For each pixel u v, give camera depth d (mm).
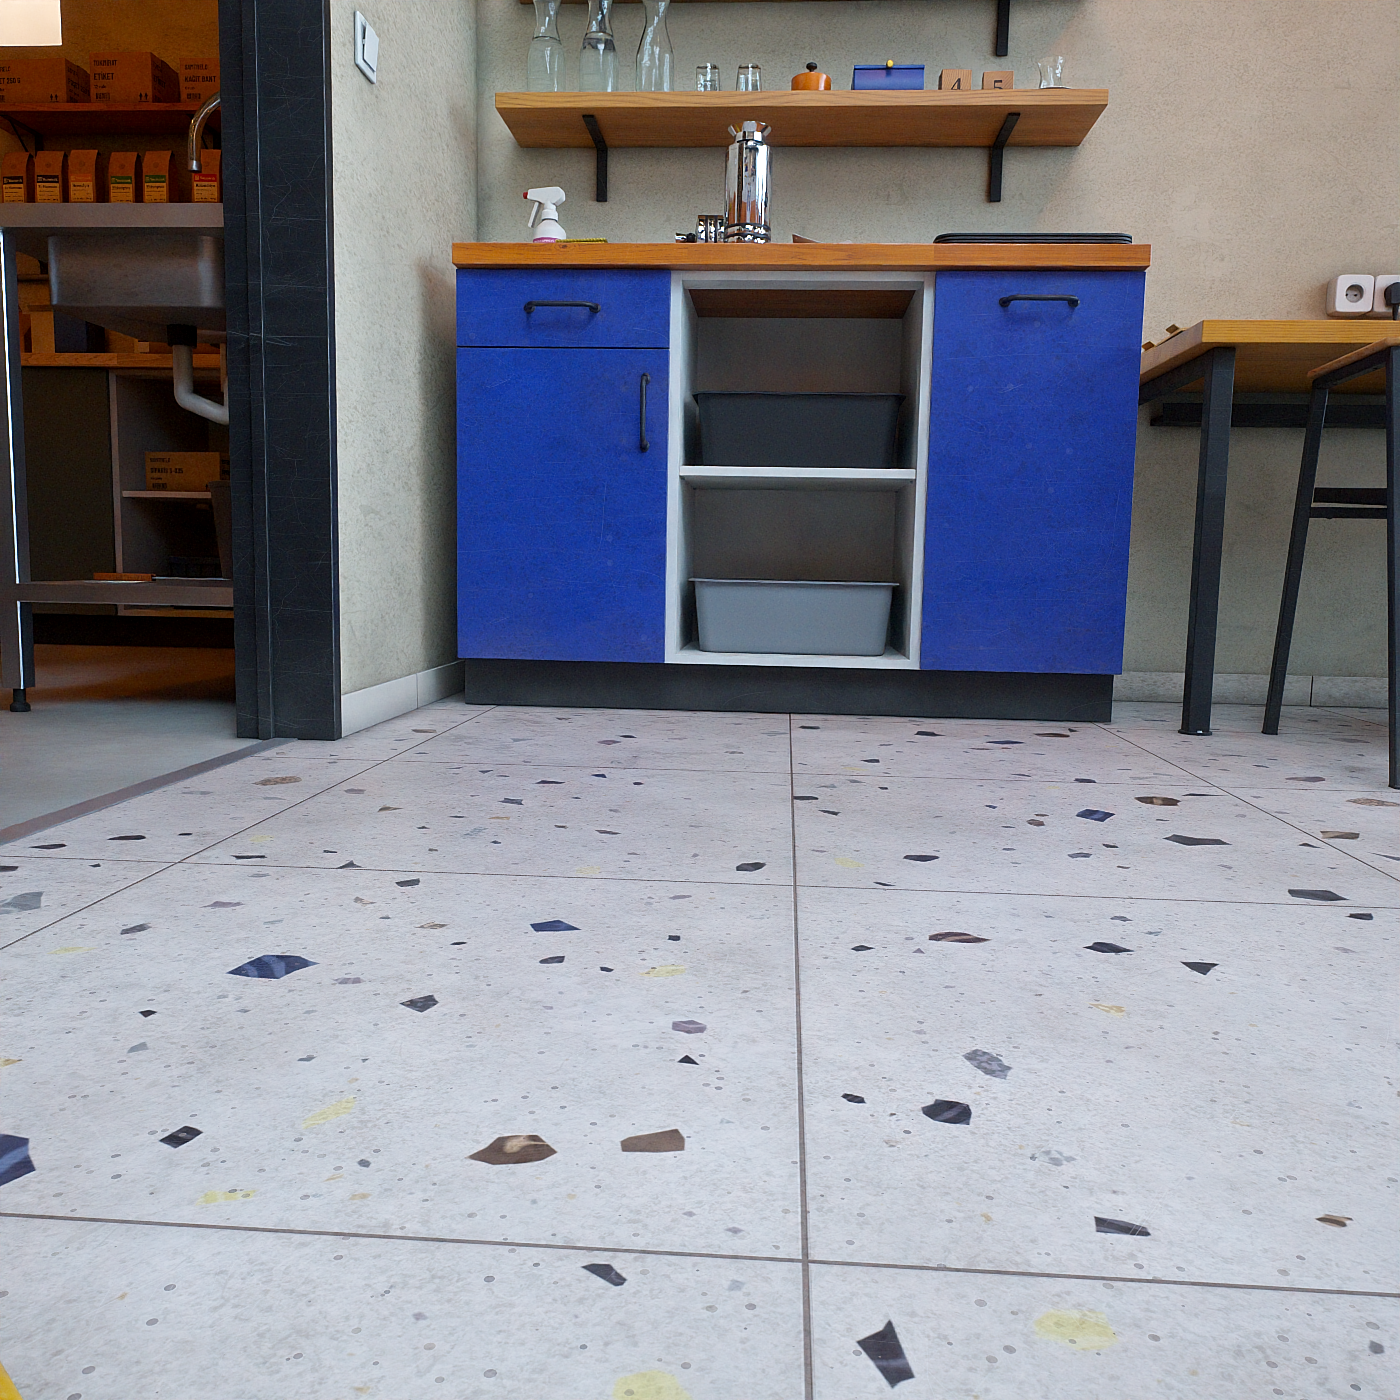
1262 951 938
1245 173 2593
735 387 2698
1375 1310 482
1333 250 2598
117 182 4013
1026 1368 443
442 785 1556
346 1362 438
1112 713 2493
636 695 2397
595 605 2322
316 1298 476
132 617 3743
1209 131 2588
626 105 2434
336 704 1913
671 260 2214
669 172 2674
